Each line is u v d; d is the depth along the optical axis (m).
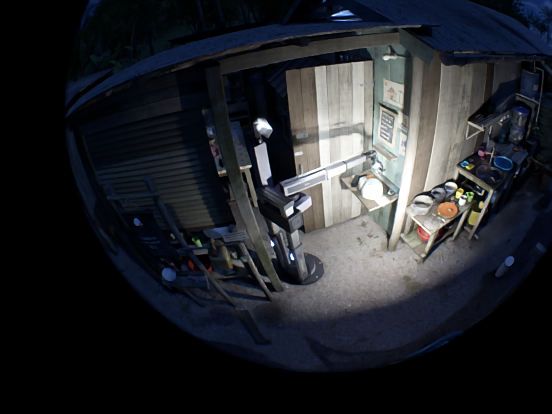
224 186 3.864
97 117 0.960
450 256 2.217
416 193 2.426
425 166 2.327
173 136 1.314
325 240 2.793
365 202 2.295
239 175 1.436
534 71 2.596
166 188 1.372
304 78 2.254
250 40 1.302
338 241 2.767
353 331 1.464
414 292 1.850
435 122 2.174
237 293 1.906
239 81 5.494
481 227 2.507
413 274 2.107
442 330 1.134
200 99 1.296
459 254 2.199
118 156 1.135
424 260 2.254
